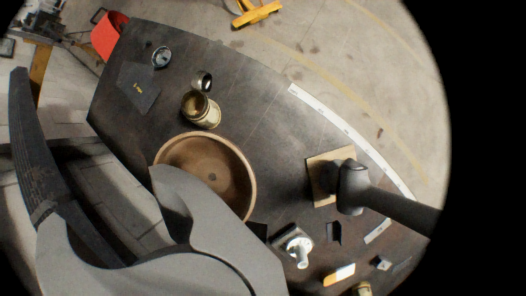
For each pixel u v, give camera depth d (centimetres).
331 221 38.5
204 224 6.0
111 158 74.7
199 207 6.8
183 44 48.2
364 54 88.3
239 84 44.1
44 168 13.8
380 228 31.6
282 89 40.4
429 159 68.3
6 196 21.5
